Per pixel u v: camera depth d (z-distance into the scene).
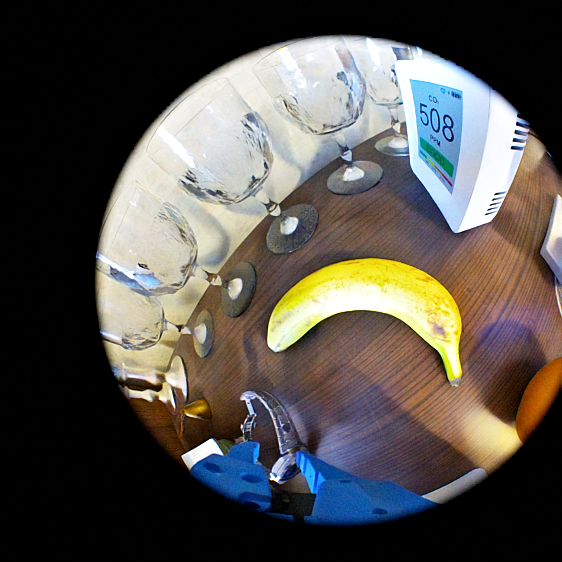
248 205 0.208
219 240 0.210
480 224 0.104
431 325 0.086
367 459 0.079
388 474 0.067
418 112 0.078
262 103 0.110
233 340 0.158
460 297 0.103
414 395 0.091
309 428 0.103
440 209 0.129
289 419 0.101
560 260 0.056
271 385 0.127
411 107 0.080
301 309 0.113
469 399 0.075
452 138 0.063
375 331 0.117
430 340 0.089
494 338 0.083
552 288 0.065
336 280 0.107
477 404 0.070
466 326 0.095
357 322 0.124
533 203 0.090
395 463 0.071
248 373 0.138
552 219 0.068
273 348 0.120
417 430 0.079
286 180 0.220
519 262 0.089
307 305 0.112
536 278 0.077
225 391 0.140
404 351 0.105
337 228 0.160
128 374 0.074
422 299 0.088
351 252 0.146
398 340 0.109
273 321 0.118
